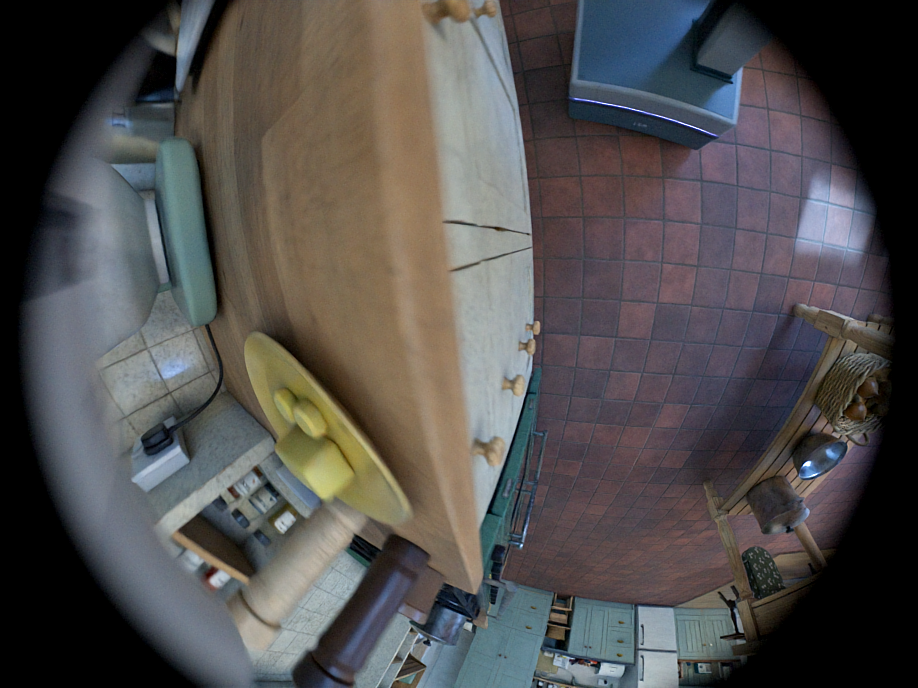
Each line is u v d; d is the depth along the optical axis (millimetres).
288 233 84
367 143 55
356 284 77
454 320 105
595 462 1099
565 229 779
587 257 784
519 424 666
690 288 635
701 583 1072
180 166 89
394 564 169
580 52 335
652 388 833
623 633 1381
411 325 76
